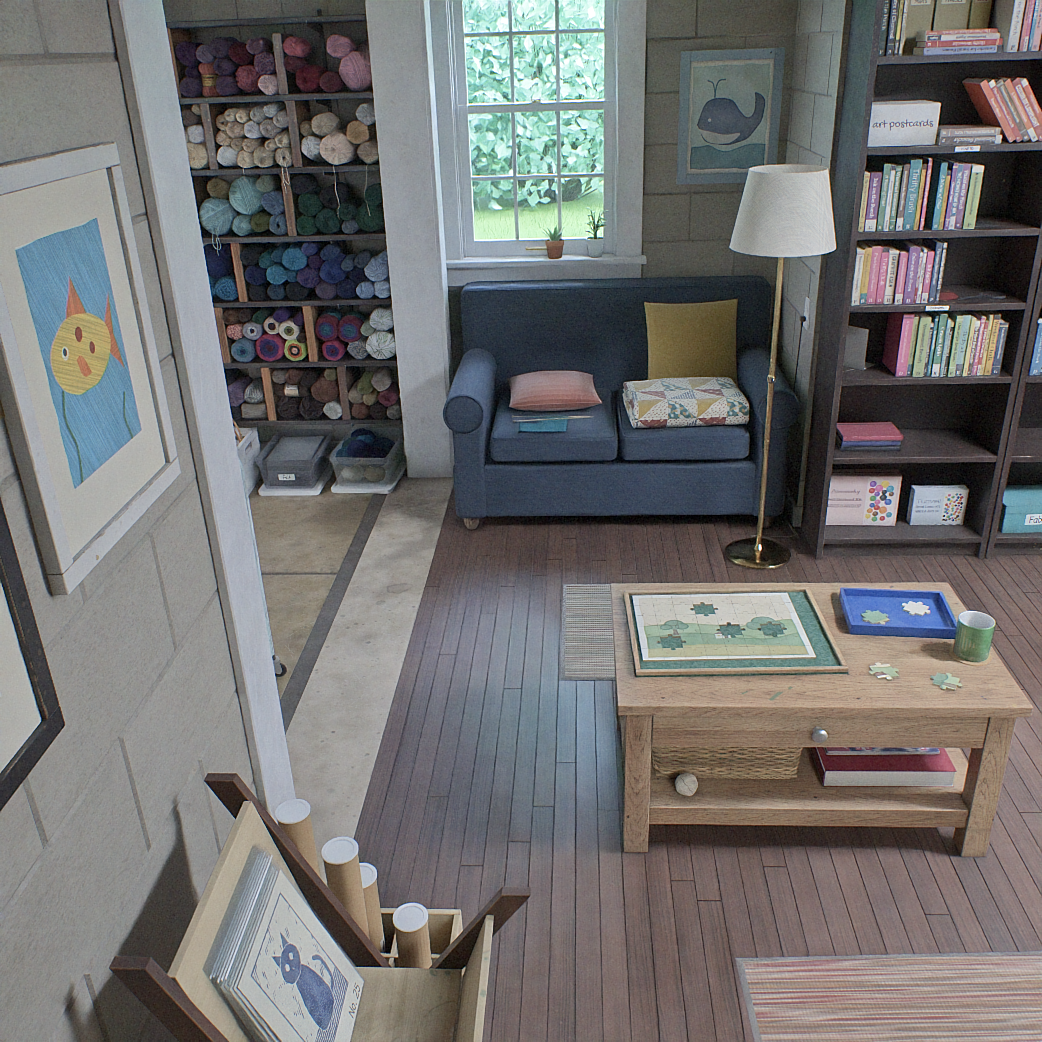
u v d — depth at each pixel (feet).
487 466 13.141
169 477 4.663
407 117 13.098
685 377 13.912
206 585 5.304
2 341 3.325
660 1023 6.692
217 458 5.298
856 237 10.802
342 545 13.331
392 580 12.405
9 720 3.395
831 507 12.593
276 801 6.273
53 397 3.690
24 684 3.487
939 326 11.242
